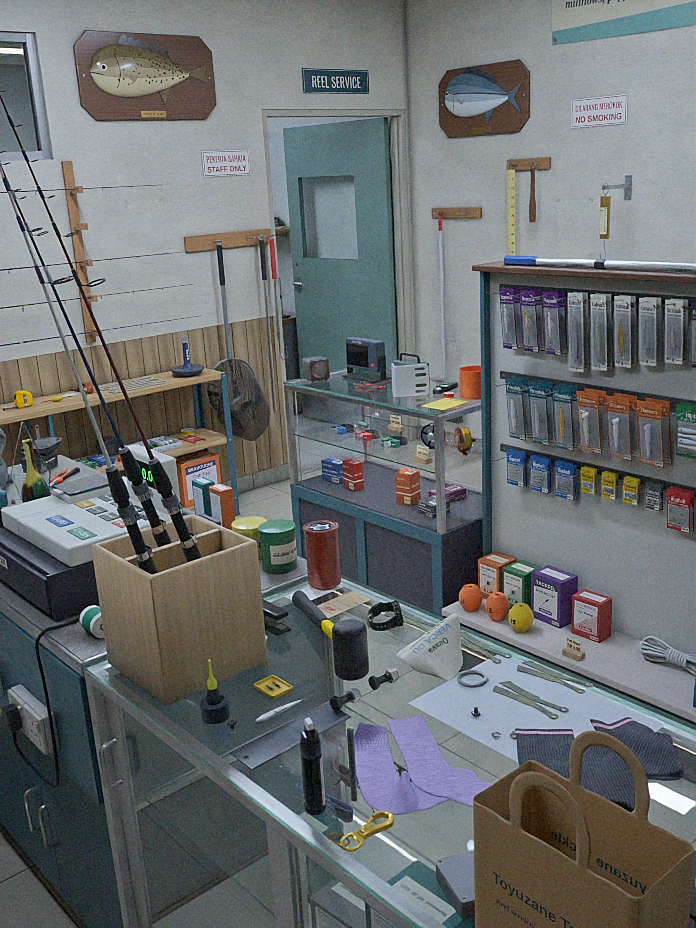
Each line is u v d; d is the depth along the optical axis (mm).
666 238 4732
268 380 5529
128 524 1551
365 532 3766
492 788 1045
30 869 2582
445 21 5453
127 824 1841
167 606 1574
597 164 4927
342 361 6710
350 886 1217
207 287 5137
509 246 5405
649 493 2911
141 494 1669
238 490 5535
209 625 1639
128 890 1905
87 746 1838
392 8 5599
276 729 1526
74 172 4529
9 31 4225
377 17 5539
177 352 5092
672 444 2853
